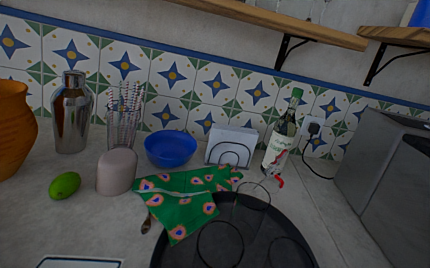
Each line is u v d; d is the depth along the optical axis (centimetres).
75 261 35.0
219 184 56.7
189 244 40.9
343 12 69.5
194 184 55.0
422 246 43.4
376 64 76.1
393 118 56.4
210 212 48.0
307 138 82.0
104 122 69.9
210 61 67.9
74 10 59.9
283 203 57.7
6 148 41.1
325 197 64.4
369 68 77.2
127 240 39.4
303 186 66.7
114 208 44.5
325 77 76.1
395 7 71.2
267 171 58.3
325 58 73.8
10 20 57.9
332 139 83.6
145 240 40.1
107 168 44.6
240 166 67.6
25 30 59.0
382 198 52.9
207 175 58.6
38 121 64.8
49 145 56.7
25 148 44.5
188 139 67.0
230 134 63.2
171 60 66.3
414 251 44.5
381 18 71.8
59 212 41.5
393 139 53.1
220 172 61.0
